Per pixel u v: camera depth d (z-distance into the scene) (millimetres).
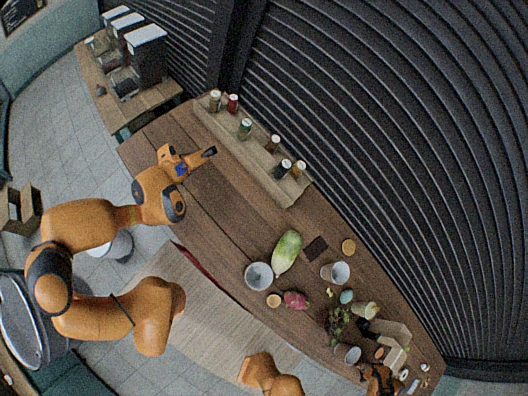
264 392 518
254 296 718
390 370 500
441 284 801
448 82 322
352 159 821
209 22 721
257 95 945
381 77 484
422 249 800
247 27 612
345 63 534
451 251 652
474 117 318
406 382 817
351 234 952
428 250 771
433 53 302
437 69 324
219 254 721
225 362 707
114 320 277
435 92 374
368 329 838
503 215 357
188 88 1355
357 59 487
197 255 692
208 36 811
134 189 415
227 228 759
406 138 555
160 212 462
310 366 1513
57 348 394
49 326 403
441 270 755
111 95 947
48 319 422
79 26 1099
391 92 492
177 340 672
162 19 867
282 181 811
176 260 782
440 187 559
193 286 775
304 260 829
